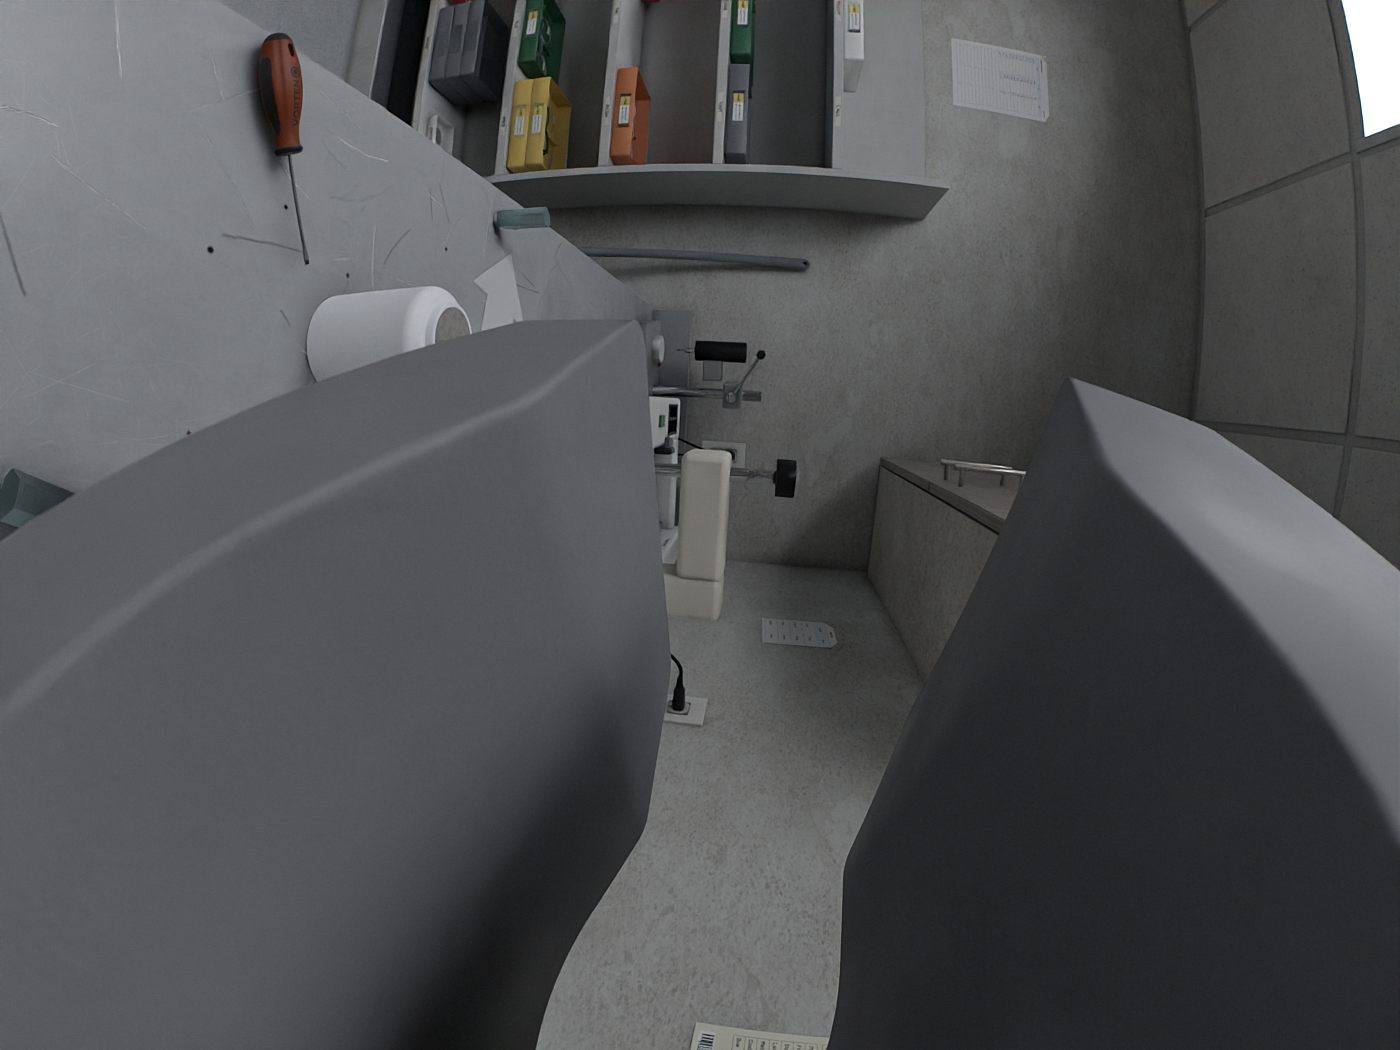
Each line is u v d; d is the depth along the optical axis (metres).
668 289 1.384
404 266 0.415
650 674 0.072
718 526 0.635
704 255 1.296
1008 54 1.111
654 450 0.992
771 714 0.758
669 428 1.021
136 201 0.180
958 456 1.371
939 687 0.059
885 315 1.325
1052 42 1.079
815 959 0.374
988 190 1.213
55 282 0.150
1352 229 0.636
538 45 1.144
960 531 0.757
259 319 0.279
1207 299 1.137
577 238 1.384
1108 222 1.175
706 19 1.199
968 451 1.365
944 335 1.313
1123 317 1.224
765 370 1.396
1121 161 1.128
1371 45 0.453
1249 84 0.814
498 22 1.173
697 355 1.265
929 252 1.273
